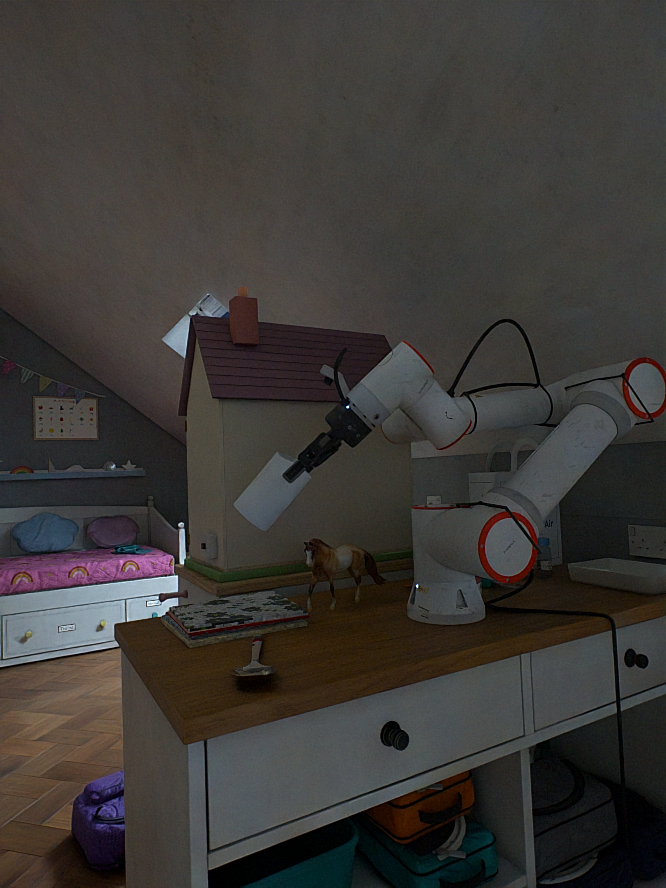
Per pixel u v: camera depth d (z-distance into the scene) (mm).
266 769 742
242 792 724
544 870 1117
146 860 923
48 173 2078
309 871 805
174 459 4654
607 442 1030
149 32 1288
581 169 1031
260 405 1369
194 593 1441
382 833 978
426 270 1462
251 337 1428
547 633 968
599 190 1046
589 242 1147
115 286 2639
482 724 927
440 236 1341
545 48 899
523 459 1954
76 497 4277
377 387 937
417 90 1069
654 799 1369
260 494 957
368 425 962
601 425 1019
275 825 743
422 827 944
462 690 911
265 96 1267
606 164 1000
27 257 2932
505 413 1125
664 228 1041
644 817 1276
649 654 1156
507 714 955
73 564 3378
